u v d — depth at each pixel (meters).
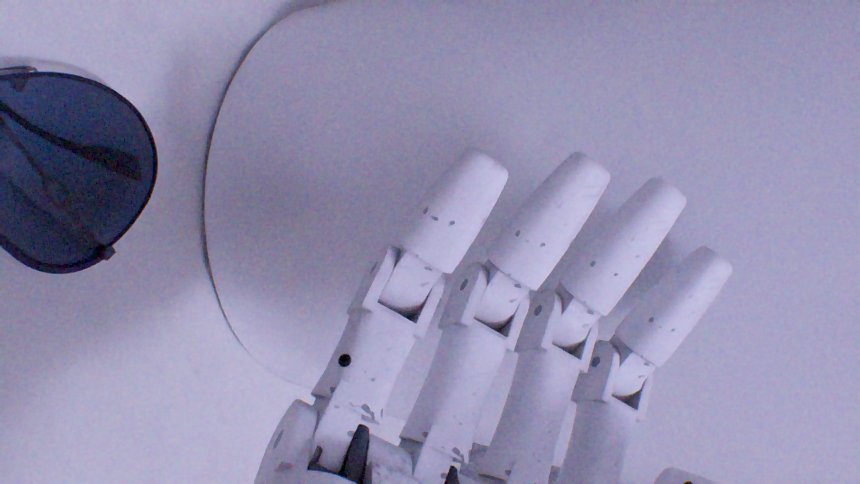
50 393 0.152
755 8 0.128
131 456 0.182
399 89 0.167
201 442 0.216
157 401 0.193
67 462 0.158
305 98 0.185
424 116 0.160
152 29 0.177
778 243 0.114
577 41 0.146
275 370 0.237
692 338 0.126
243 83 0.205
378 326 0.097
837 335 0.109
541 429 0.105
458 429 0.097
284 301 0.193
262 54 0.210
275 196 0.184
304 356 0.207
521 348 0.117
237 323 0.217
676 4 0.139
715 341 0.124
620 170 0.131
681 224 0.124
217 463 0.225
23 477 0.143
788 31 0.121
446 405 0.098
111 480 0.174
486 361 0.104
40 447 0.149
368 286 0.101
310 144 0.179
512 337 0.108
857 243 0.106
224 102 0.205
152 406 0.191
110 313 0.172
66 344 0.157
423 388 0.104
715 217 0.120
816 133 0.111
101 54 0.160
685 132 0.125
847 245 0.107
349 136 0.172
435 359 0.106
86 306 0.163
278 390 0.264
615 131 0.133
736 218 0.118
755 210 0.116
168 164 0.190
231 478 0.234
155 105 0.182
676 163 0.125
